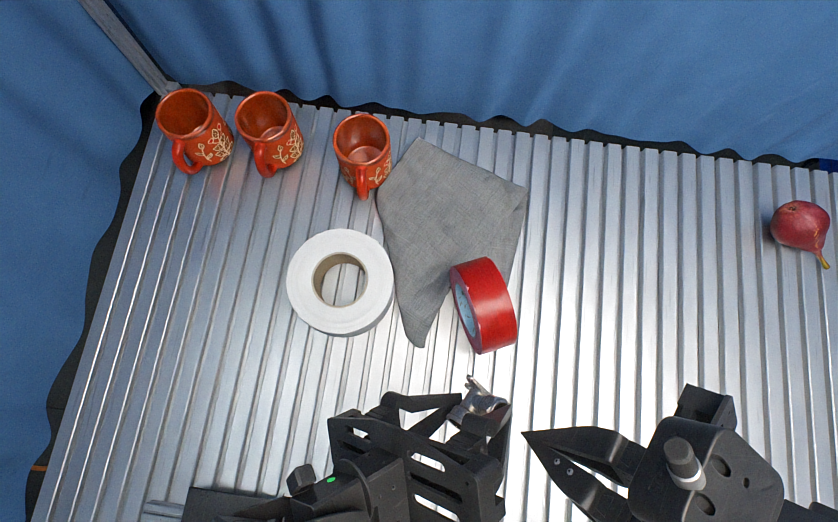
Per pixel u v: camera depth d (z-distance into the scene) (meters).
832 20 0.478
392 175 0.685
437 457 0.257
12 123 0.510
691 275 0.672
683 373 0.639
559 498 0.600
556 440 0.295
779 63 0.544
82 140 0.632
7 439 0.555
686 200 0.700
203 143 0.649
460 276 0.556
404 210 0.672
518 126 1.022
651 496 0.167
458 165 0.688
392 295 0.641
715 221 0.692
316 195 0.711
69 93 0.584
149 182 0.713
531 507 0.598
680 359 0.649
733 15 0.488
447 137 0.727
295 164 0.717
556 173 0.712
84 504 0.600
